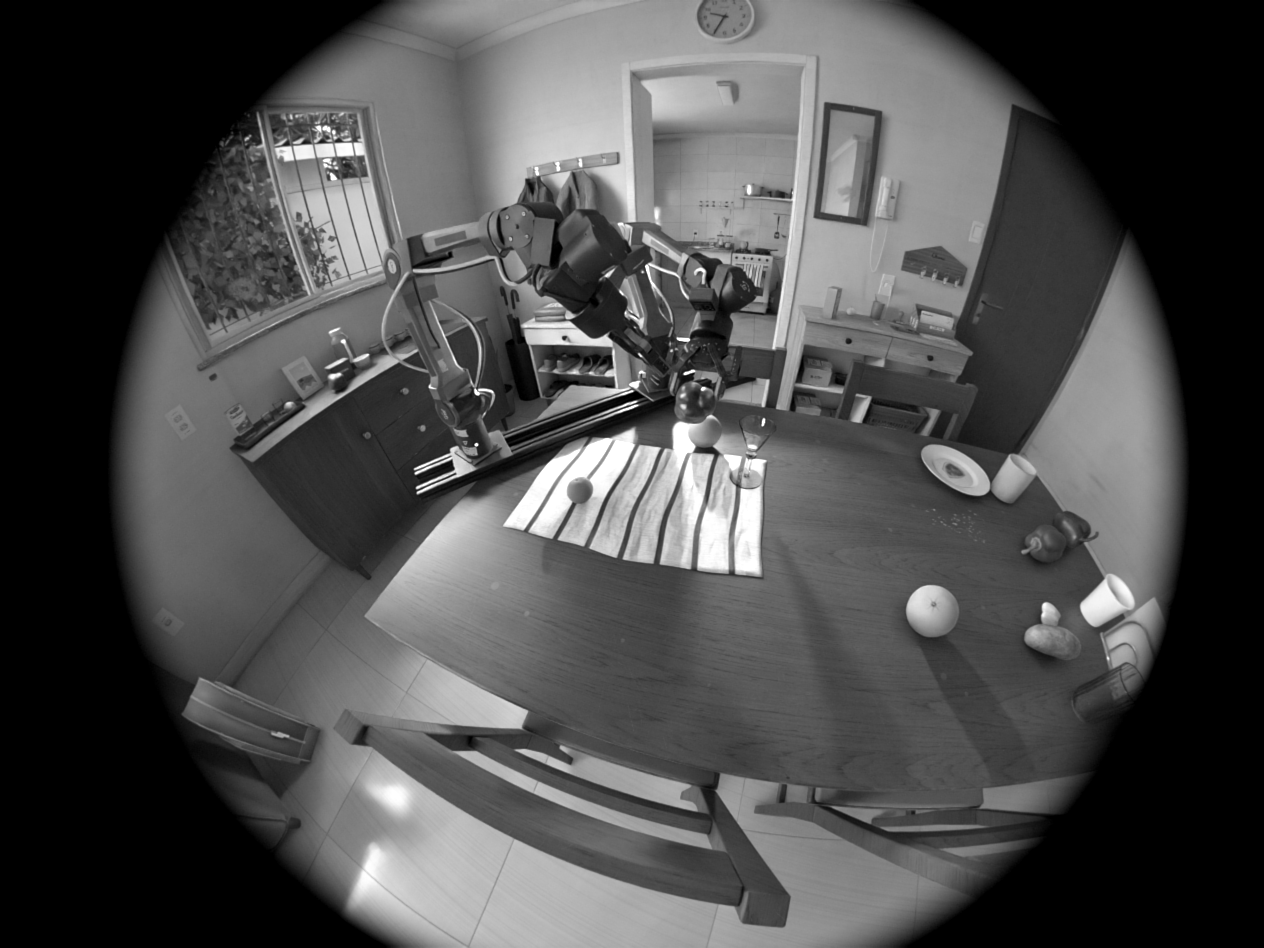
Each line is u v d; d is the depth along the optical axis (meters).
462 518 0.586
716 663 0.384
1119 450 0.910
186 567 0.638
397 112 1.001
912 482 0.622
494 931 0.401
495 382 1.933
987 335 1.416
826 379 1.731
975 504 0.558
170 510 0.584
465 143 1.493
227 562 0.814
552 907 0.477
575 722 0.332
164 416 0.539
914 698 0.313
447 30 0.829
